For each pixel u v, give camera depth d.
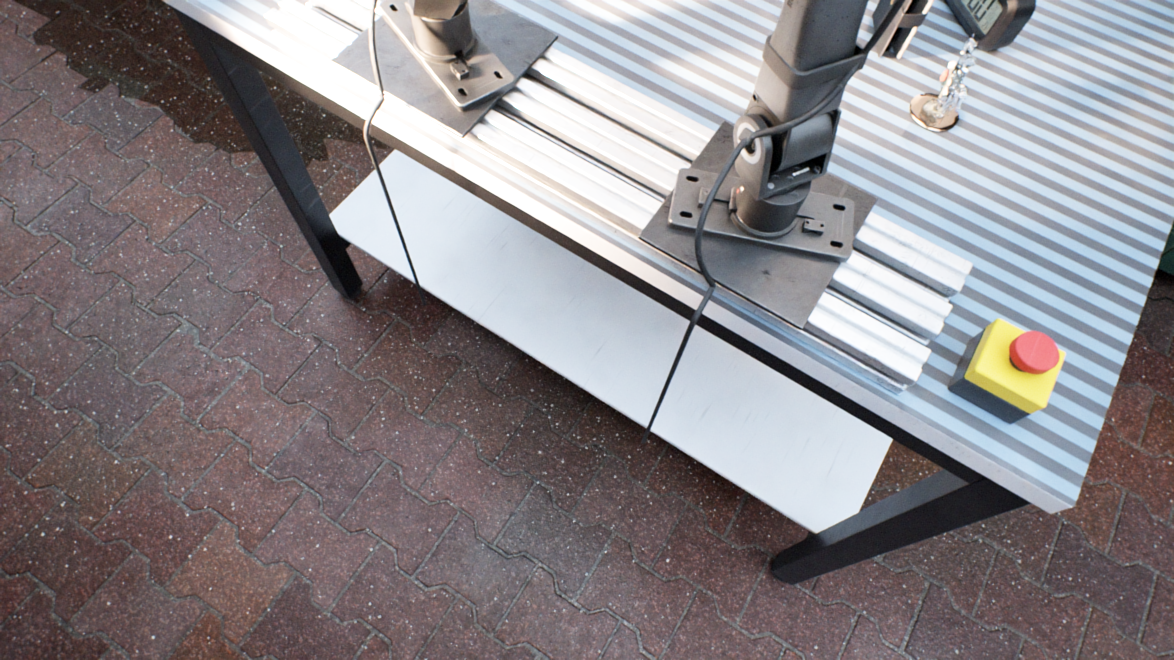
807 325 0.706
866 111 0.874
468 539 1.469
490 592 1.427
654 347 1.415
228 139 1.884
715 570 1.464
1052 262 0.790
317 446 1.539
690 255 0.719
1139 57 0.933
